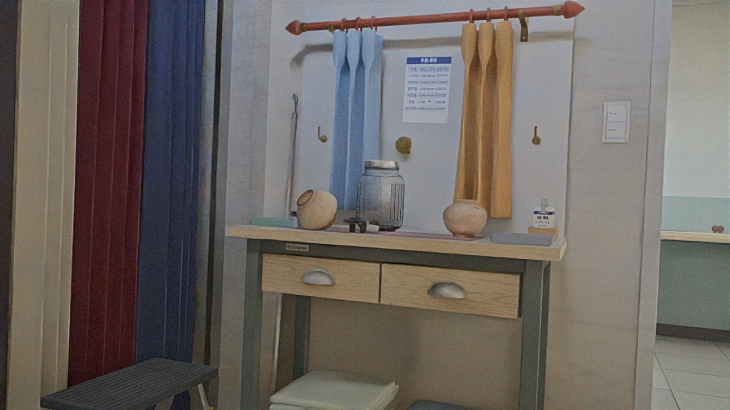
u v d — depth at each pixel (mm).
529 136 1807
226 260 2125
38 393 1488
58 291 1528
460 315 1929
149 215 1927
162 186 1919
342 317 2075
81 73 1634
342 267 1624
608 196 1771
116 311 1740
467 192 1788
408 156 1942
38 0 1480
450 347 1940
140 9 1783
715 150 4379
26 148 1496
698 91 4418
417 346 1980
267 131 2179
